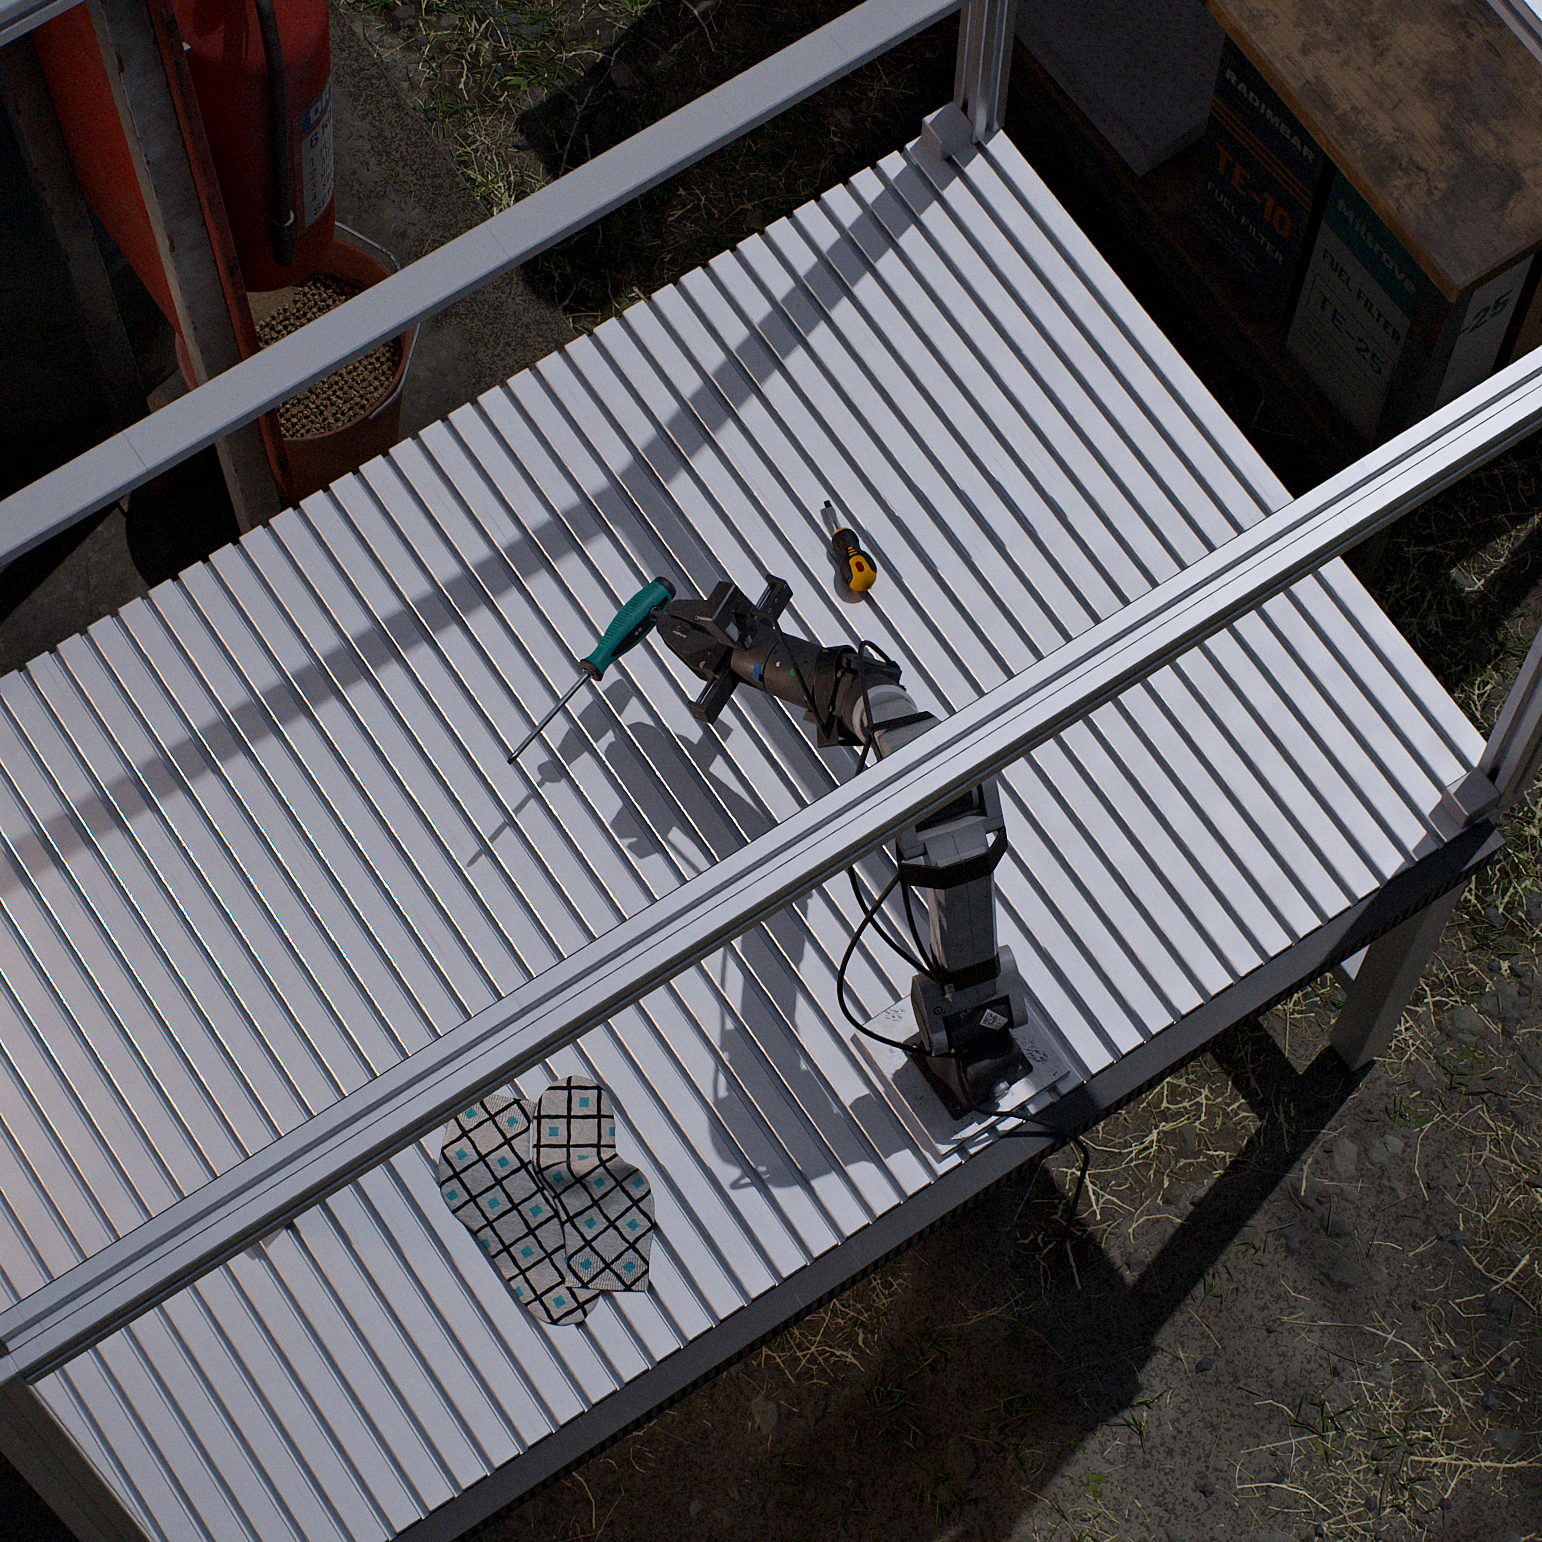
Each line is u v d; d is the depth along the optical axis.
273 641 3.677
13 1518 4.195
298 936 3.565
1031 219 3.850
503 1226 3.459
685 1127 3.497
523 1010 2.465
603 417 3.767
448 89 4.871
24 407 4.621
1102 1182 4.337
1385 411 4.157
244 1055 3.522
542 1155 3.481
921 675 3.677
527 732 3.642
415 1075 2.447
